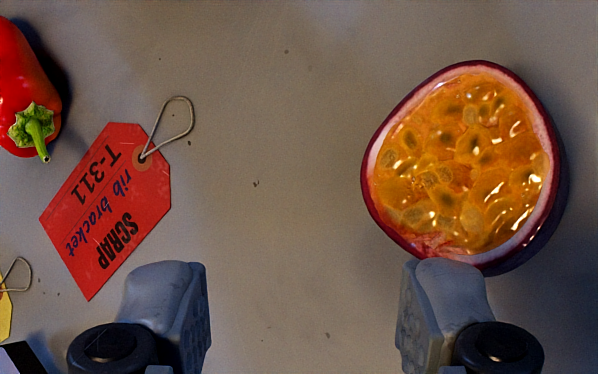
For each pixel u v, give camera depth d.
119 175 0.284
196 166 0.257
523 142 0.142
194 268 0.109
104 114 0.288
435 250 0.158
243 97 0.241
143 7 0.270
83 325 0.306
